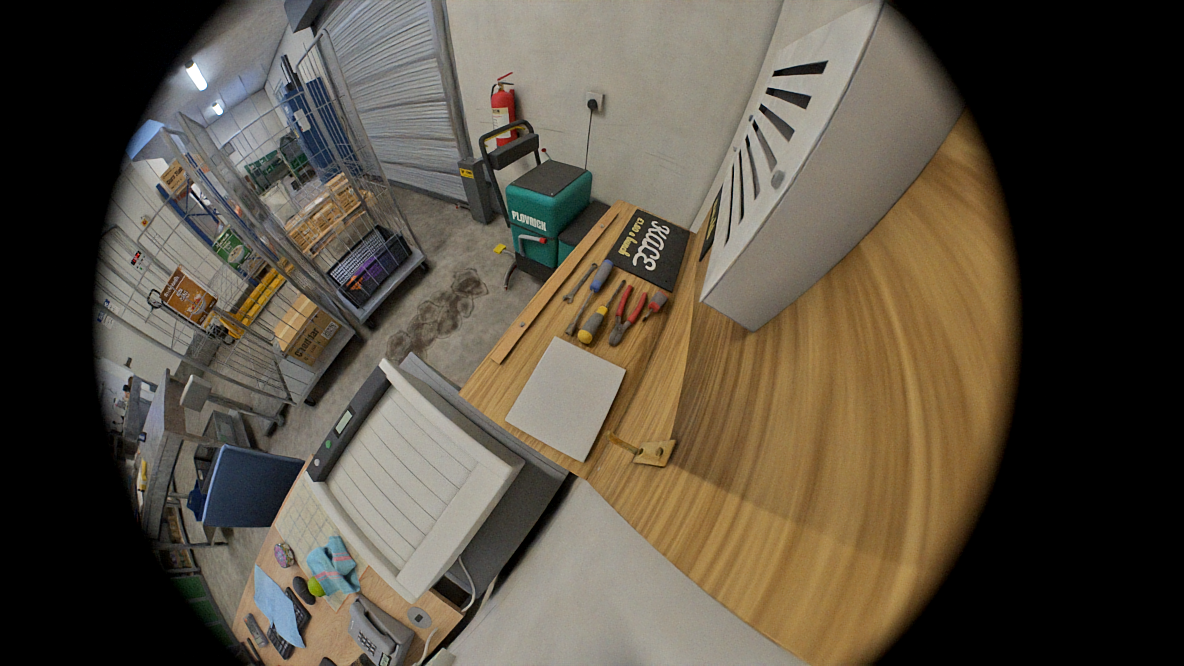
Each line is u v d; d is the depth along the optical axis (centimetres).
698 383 19.0
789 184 6.5
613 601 10.4
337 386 130.5
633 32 58.1
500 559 44.1
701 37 47.3
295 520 37.2
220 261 115.9
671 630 5.3
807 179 5.8
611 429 42.8
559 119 114.0
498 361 48.2
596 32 64.0
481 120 136.5
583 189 115.6
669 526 10.2
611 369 47.2
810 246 7.5
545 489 54.0
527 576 31.2
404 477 37.8
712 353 19.2
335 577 29.5
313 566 29.6
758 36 34.5
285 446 102.9
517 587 30.4
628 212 74.4
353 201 212.9
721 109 68.4
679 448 15.6
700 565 6.2
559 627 11.7
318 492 30.6
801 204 6.6
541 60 86.1
